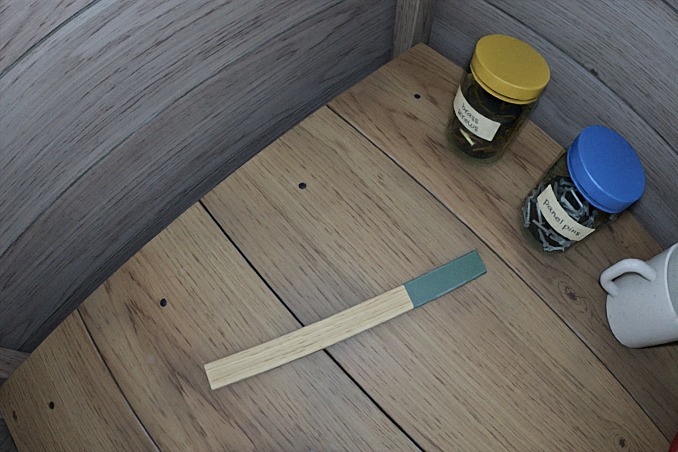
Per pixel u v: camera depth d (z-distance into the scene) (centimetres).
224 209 32.3
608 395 24.1
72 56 18.4
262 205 32.3
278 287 29.3
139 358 26.7
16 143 18.8
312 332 27.3
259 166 34.1
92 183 27.0
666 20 19.2
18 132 18.4
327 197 32.5
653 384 23.9
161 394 25.6
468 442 23.7
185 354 27.0
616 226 30.7
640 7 20.7
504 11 33.5
